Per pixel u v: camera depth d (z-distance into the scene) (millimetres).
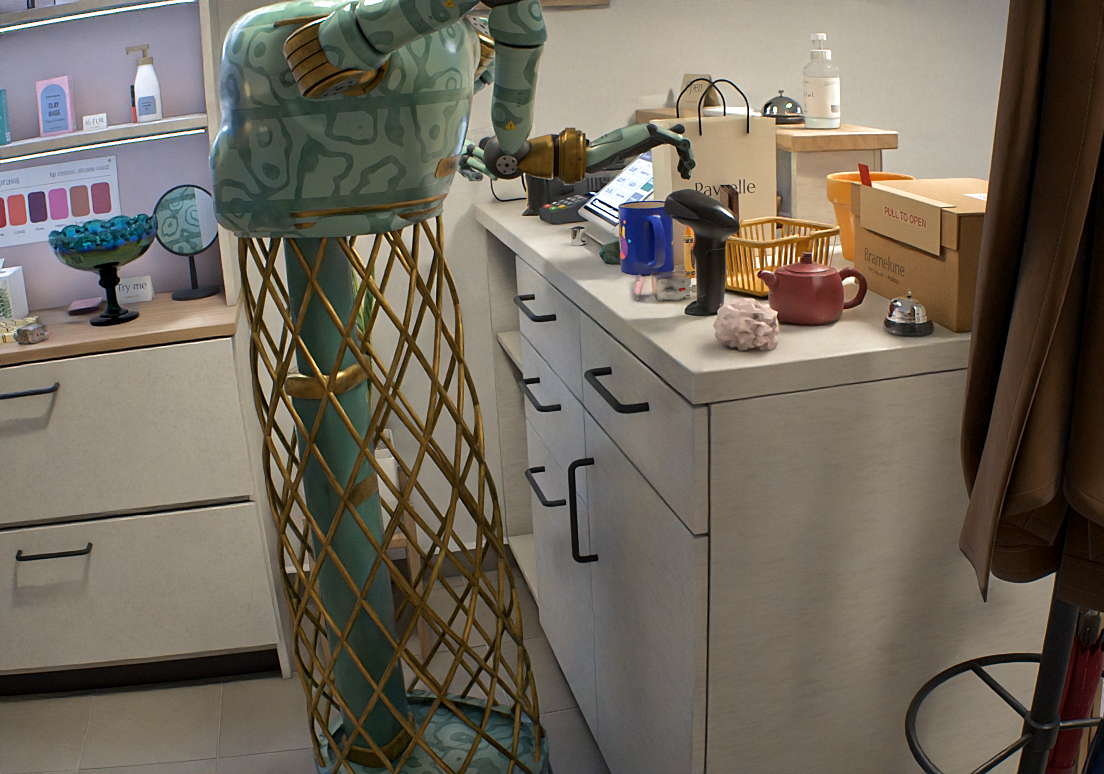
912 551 1266
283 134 1282
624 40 2418
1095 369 727
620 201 1834
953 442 1235
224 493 2084
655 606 1371
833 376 1168
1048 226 712
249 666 2268
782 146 1720
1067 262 703
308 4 1246
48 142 1942
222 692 2201
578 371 1635
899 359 1183
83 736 2021
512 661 2300
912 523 1254
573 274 1629
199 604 2138
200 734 2046
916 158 2675
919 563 1275
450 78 1295
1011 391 763
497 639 1542
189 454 2045
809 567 1235
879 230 1377
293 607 1554
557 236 1956
